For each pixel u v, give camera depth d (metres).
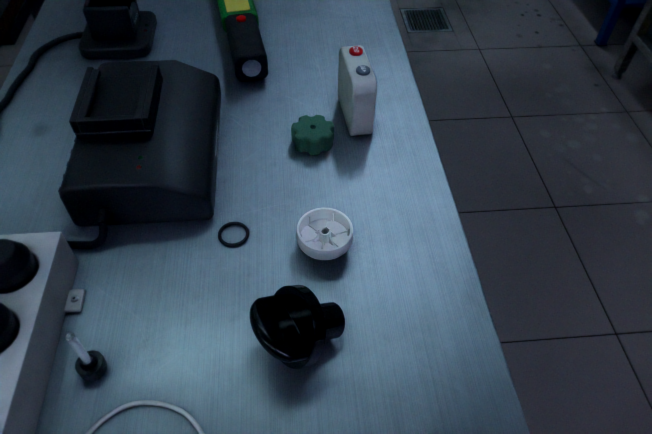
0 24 0.744
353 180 0.531
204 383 0.395
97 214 0.473
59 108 0.594
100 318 0.428
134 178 0.456
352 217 0.500
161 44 0.679
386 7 0.748
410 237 0.486
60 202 0.506
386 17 0.731
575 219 1.691
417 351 0.414
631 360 1.386
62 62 0.650
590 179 1.806
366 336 0.422
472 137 1.933
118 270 0.457
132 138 0.488
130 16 0.641
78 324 0.424
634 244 1.631
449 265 0.467
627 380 1.350
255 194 0.517
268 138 0.569
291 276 0.457
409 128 0.583
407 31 2.385
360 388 0.394
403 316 0.434
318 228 0.473
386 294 0.447
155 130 0.495
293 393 0.391
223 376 0.398
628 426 1.276
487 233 1.648
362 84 0.525
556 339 1.420
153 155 0.474
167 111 0.514
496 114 2.019
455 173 1.813
